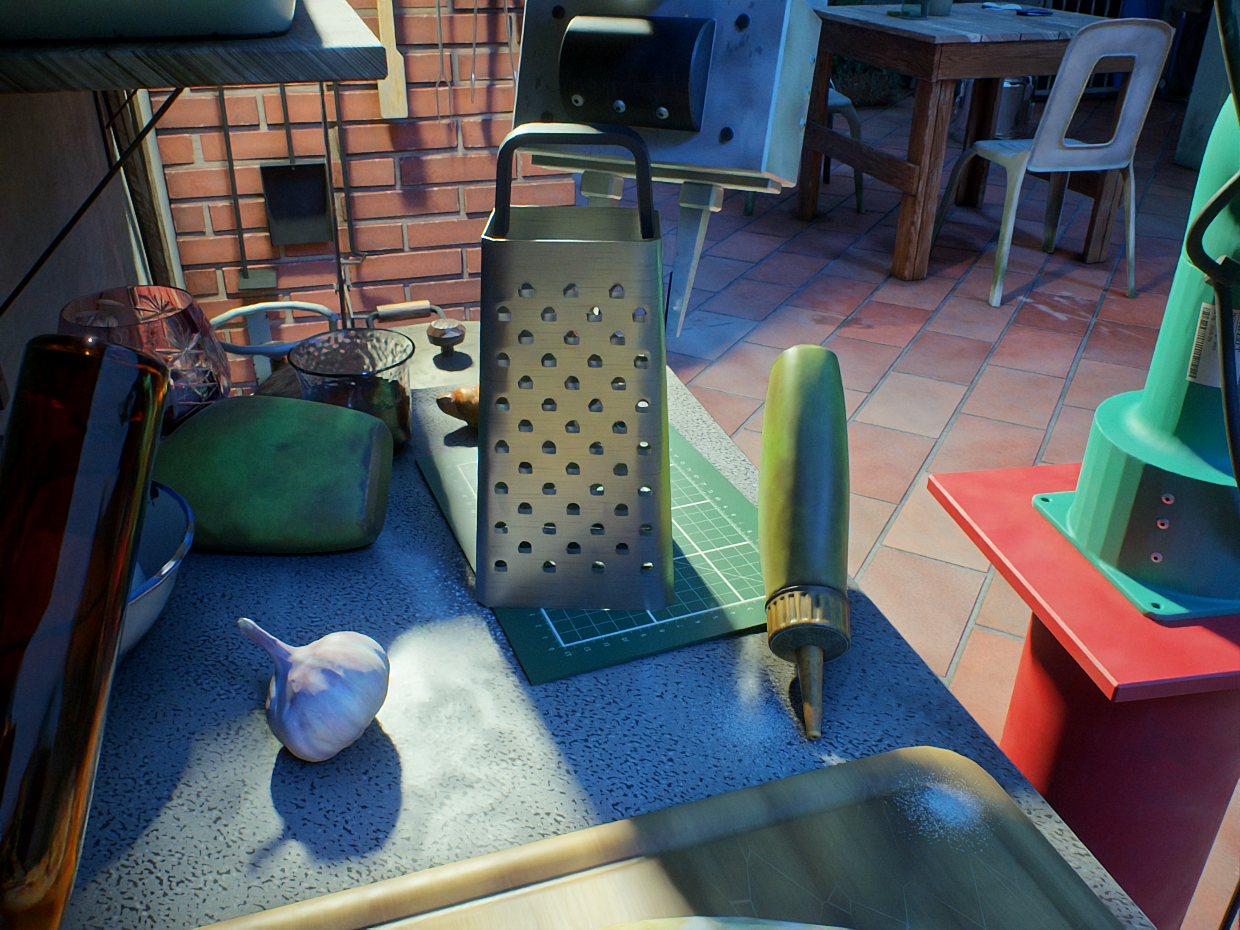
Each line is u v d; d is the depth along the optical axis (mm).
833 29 3884
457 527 617
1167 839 649
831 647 490
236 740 466
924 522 2281
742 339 3210
